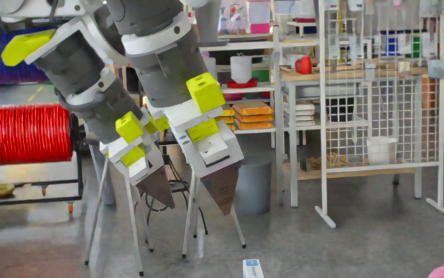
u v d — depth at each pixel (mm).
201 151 592
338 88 4892
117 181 5855
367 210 4815
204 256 4080
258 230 4494
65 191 5608
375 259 3931
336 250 4092
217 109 604
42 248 4322
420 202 4948
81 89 819
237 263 3953
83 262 4062
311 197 5174
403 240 4212
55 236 4535
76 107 792
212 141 601
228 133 606
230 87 6365
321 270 3806
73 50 797
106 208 5104
